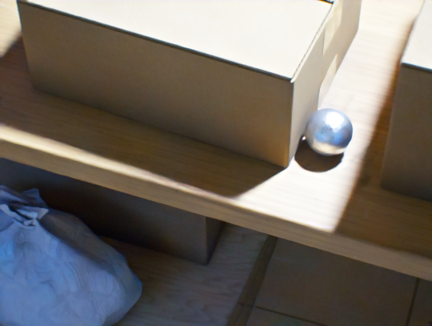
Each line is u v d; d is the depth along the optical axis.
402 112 0.851
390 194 0.925
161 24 0.901
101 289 1.453
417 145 0.873
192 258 1.627
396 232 0.898
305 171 0.943
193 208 0.944
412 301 1.563
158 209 1.561
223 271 1.623
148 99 0.952
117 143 0.966
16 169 1.610
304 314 1.546
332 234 0.900
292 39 0.888
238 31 0.895
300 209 0.915
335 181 0.935
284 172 0.942
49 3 0.920
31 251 1.438
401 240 0.892
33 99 1.003
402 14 1.078
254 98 0.894
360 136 0.969
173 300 1.589
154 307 1.581
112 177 0.954
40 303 1.446
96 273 1.433
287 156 0.933
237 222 0.936
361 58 1.036
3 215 1.456
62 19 0.921
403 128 0.864
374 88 1.009
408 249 0.886
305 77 0.897
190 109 0.939
